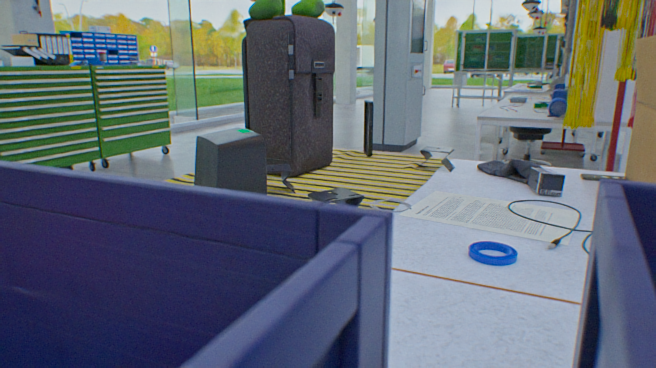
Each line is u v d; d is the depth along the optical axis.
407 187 1.117
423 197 1.039
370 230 0.195
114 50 5.668
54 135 4.566
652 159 0.982
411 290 0.616
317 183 1.153
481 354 0.481
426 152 1.329
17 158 4.304
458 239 0.793
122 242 0.286
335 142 6.946
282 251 0.239
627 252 0.172
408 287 0.624
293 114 1.156
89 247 0.299
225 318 0.265
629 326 0.124
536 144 6.792
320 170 1.294
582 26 2.441
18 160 4.319
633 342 0.117
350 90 13.105
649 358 0.110
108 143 5.171
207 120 8.652
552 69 13.951
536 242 0.780
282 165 1.102
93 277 0.305
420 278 0.650
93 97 4.966
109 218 0.286
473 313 0.559
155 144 5.787
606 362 0.147
